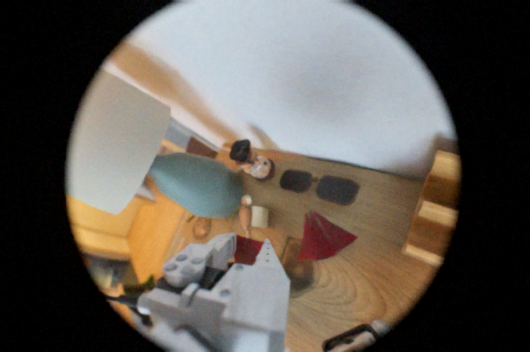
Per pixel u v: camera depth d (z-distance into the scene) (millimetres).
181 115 493
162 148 1445
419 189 219
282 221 329
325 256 261
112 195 203
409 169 219
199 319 64
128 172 201
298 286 266
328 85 157
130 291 1695
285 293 80
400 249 208
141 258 2271
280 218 334
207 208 350
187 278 79
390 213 232
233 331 58
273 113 255
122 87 202
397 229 219
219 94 271
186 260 92
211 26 144
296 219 314
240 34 142
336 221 273
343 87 150
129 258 2505
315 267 264
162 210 2386
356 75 131
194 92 303
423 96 114
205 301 69
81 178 173
